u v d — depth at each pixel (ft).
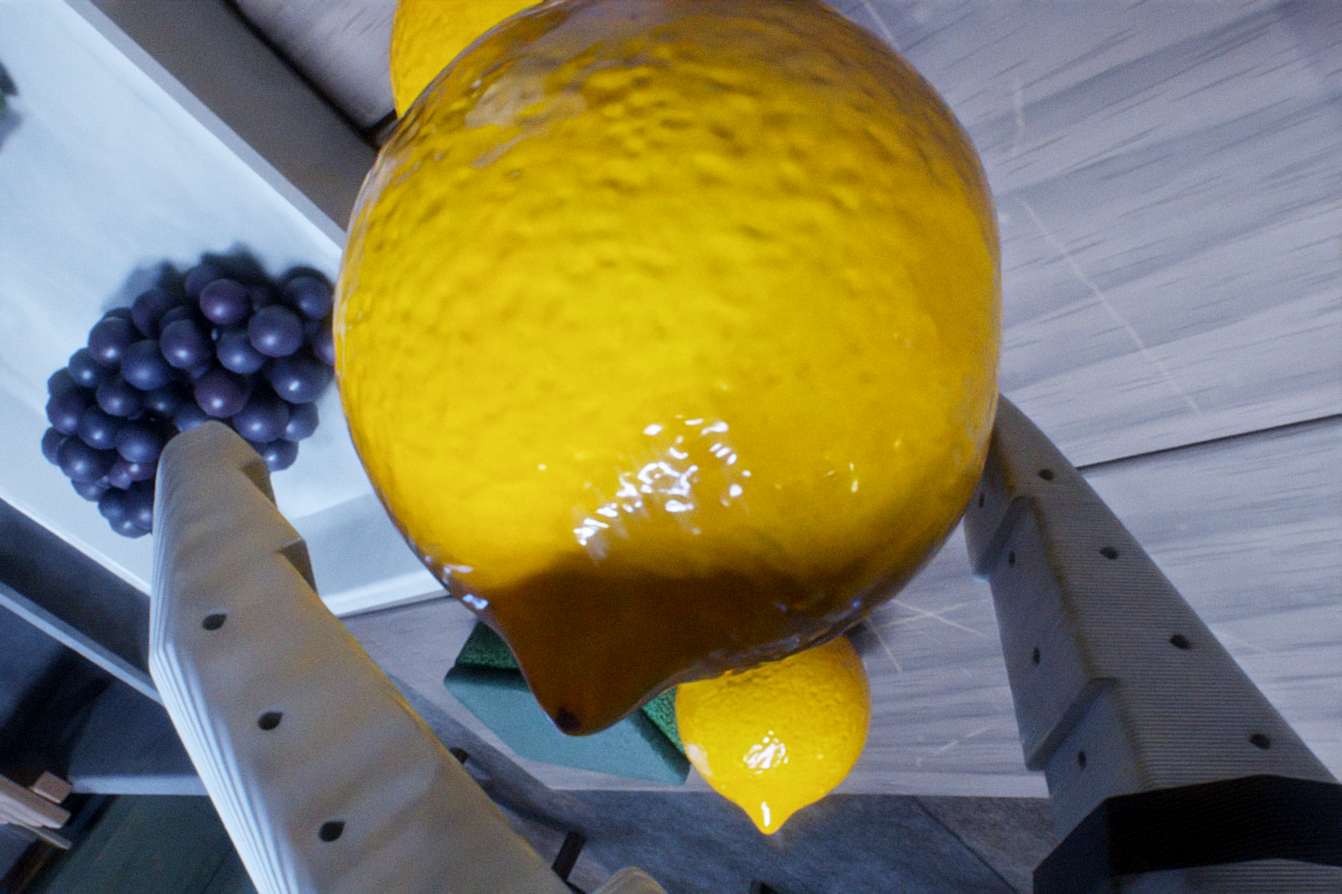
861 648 1.323
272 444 1.217
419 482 0.298
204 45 0.871
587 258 0.268
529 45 0.298
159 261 1.220
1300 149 0.680
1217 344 0.809
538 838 12.800
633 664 0.298
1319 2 0.616
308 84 0.939
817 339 0.274
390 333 0.292
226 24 0.893
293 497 1.552
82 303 1.353
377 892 0.253
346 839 0.261
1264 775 0.276
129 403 1.153
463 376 0.279
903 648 1.288
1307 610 0.987
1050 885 0.324
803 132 0.281
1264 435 0.864
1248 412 0.845
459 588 0.316
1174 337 0.818
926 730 1.418
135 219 1.176
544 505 0.281
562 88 0.284
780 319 0.271
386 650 1.916
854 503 0.290
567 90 0.283
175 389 1.197
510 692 1.541
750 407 0.272
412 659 1.903
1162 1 0.645
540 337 0.270
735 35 0.293
